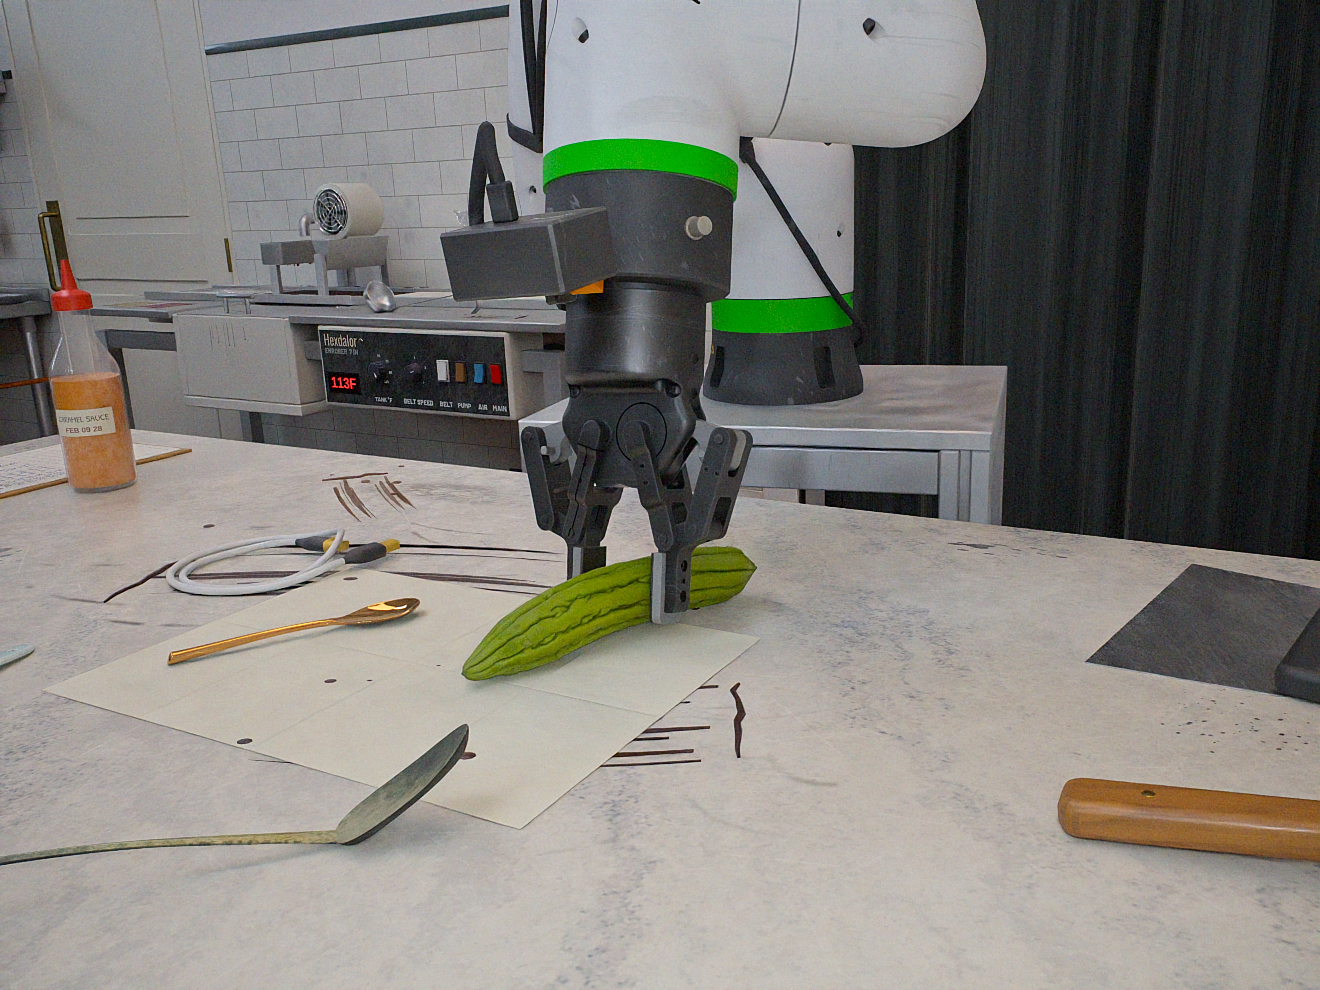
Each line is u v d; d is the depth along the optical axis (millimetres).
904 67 590
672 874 404
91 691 577
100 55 3256
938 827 427
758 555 748
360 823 431
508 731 514
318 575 742
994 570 702
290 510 904
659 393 595
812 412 1016
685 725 515
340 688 567
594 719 522
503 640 562
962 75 598
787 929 372
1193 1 2071
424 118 2731
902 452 936
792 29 576
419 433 2986
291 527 856
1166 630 598
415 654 605
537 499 637
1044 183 2255
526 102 980
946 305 2429
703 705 534
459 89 2659
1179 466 2274
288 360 2459
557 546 784
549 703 541
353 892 401
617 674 570
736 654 588
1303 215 2071
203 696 565
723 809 444
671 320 585
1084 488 2378
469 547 788
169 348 2694
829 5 576
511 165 2637
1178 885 388
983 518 928
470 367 2196
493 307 2389
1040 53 2219
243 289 3030
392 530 838
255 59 2960
